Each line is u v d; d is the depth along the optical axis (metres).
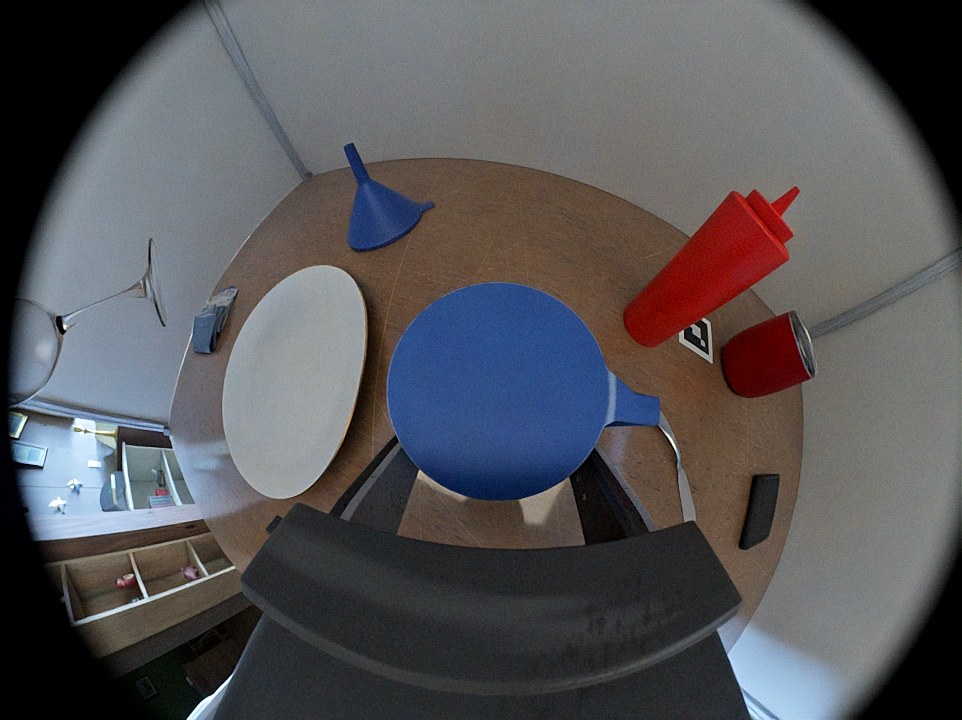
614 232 0.232
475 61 0.089
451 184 0.250
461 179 0.255
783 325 0.097
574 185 0.260
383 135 0.225
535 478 0.068
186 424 0.144
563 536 0.151
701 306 0.110
